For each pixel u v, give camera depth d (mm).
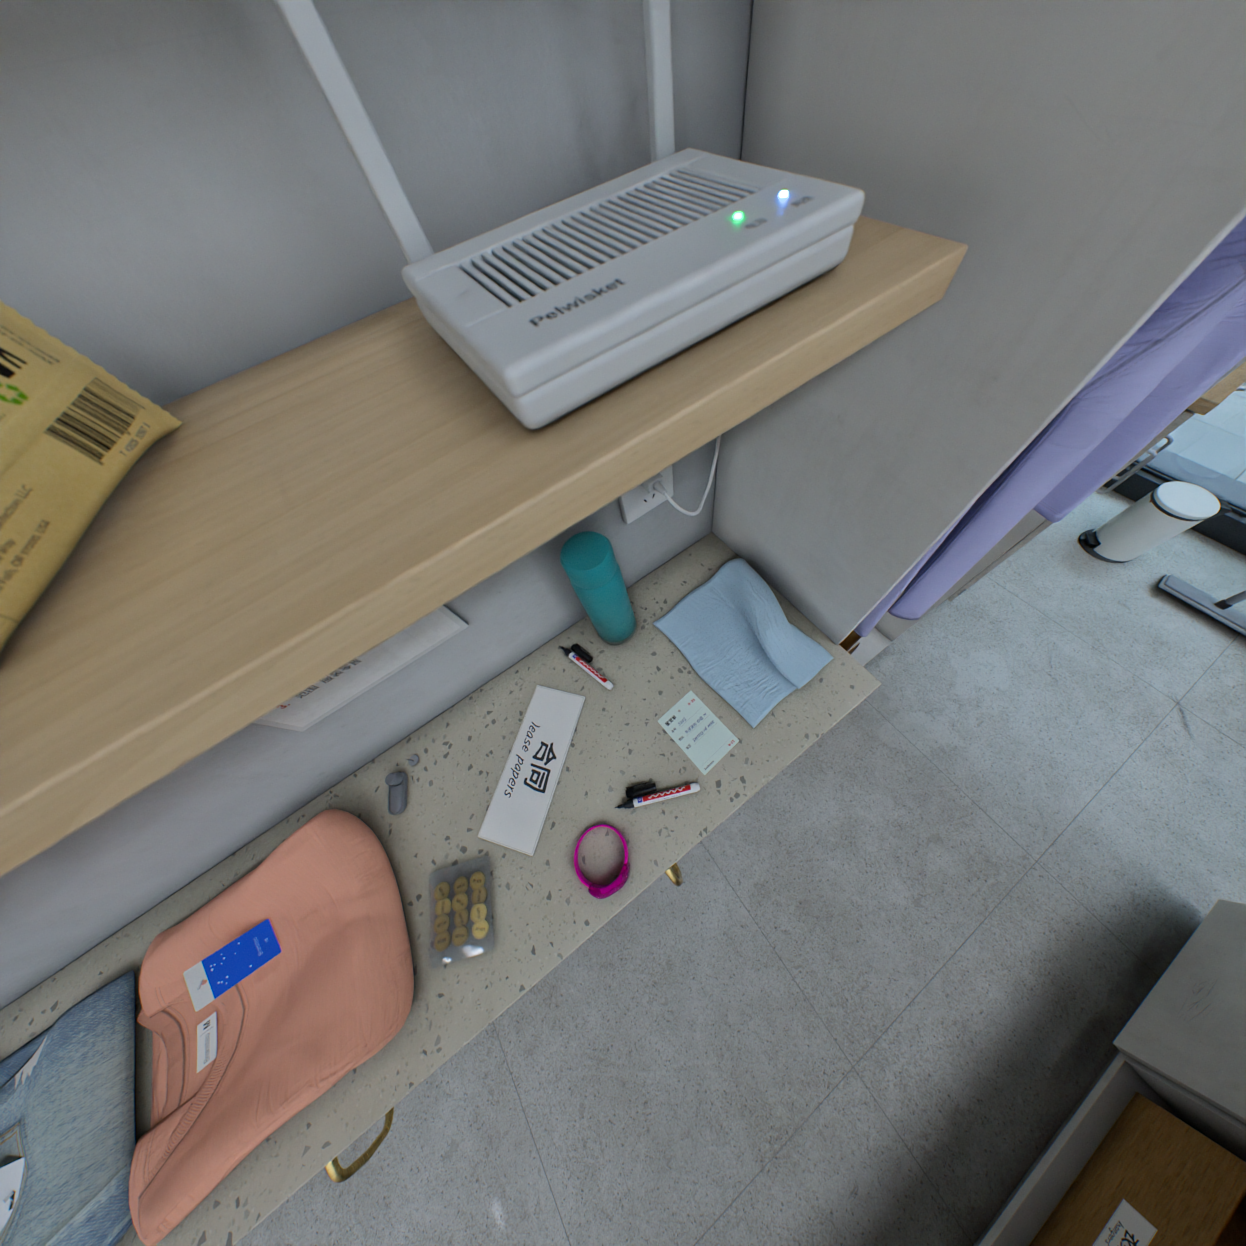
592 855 482
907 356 276
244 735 403
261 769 453
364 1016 395
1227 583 1428
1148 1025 864
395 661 449
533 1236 907
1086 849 1119
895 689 1389
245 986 448
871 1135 919
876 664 1439
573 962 1134
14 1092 421
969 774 1240
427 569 136
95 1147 386
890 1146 908
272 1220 966
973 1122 910
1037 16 163
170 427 191
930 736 1305
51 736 118
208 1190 378
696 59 240
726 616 611
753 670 565
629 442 151
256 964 440
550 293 153
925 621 1494
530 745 553
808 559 509
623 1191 923
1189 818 1125
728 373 164
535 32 197
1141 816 1140
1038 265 202
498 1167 964
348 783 561
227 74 159
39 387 150
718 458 546
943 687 1373
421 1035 421
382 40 174
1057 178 182
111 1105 405
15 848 119
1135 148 162
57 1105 394
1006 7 168
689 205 180
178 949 453
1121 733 1244
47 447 149
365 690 454
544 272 165
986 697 1341
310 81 171
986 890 1102
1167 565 1487
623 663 598
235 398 204
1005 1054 954
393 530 143
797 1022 1022
